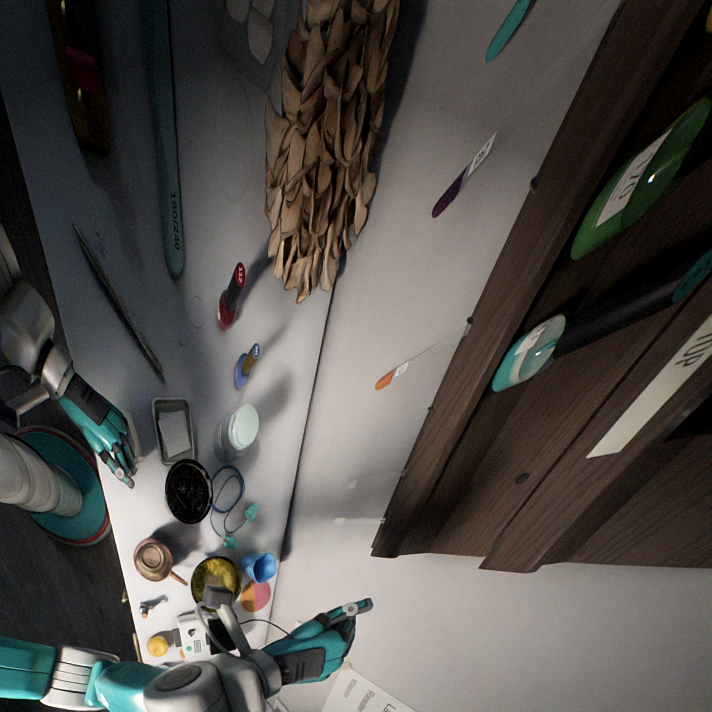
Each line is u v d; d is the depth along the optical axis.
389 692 0.393
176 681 0.137
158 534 0.509
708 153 0.150
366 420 0.367
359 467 0.386
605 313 0.166
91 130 0.283
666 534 0.180
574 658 0.224
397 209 0.313
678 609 0.185
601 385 0.195
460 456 0.241
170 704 0.121
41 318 0.213
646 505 0.184
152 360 0.371
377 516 0.368
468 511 0.265
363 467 0.379
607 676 0.212
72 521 0.939
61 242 0.310
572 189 0.160
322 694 0.556
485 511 0.253
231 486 0.497
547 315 0.198
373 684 0.418
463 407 0.203
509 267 0.180
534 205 0.171
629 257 0.187
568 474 0.163
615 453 0.150
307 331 0.407
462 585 0.285
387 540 0.272
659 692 0.195
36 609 1.219
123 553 0.511
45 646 0.237
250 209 0.335
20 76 0.268
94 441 0.264
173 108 0.291
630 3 0.149
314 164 0.287
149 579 0.501
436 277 0.282
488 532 0.253
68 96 0.274
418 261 0.296
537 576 0.235
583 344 0.176
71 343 0.347
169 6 0.273
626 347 0.187
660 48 0.143
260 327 0.389
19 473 0.475
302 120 0.287
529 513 0.178
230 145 0.311
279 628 0.652
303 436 0.494
